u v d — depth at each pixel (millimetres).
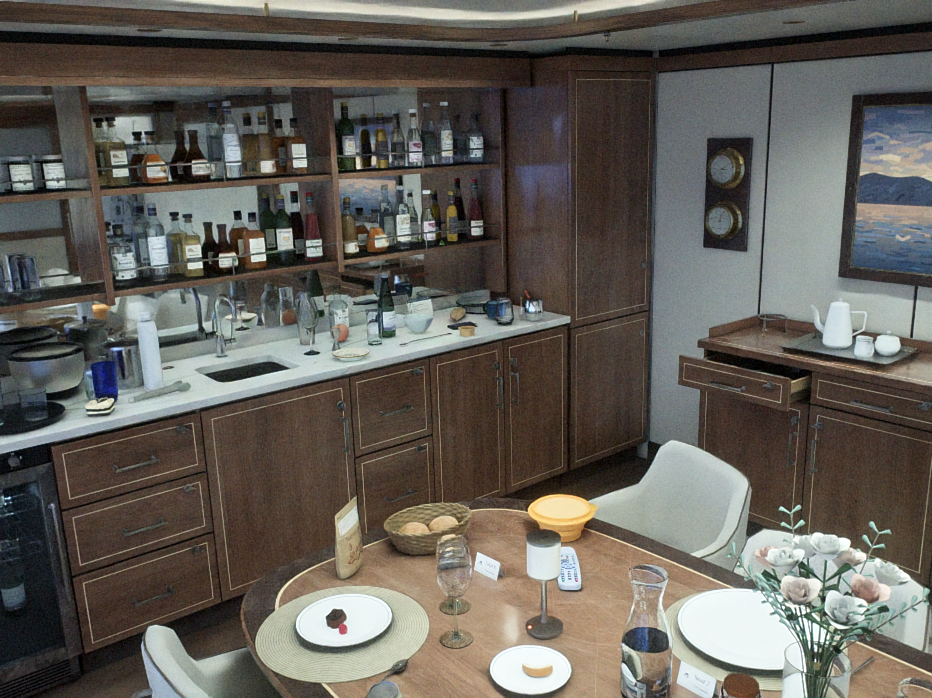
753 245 4086
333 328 3818
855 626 1265
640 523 2883
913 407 3185
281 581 2158
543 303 4372
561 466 4398
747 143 3996
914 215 3482
